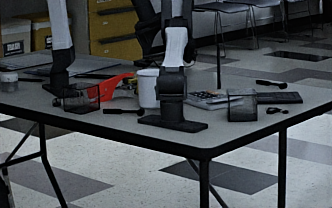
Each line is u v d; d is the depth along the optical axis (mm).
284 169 2457
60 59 2500
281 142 2436
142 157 4280
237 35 8149
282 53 7277
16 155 4374
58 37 2498
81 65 2988
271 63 6809
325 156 4184
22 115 2370
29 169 4122
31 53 3323
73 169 4107
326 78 6142
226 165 4099
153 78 2272
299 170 3974
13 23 5514
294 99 2315
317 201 3533
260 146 4410
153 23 2488
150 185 3832
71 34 6032
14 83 2587
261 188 3736
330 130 4679
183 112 2253
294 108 2259
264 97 2359
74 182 3904
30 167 4156
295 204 3510
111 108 2325
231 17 8037
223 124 2112
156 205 3563
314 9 9218
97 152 4393
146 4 2448
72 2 5951
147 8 2450
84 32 5921
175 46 2195
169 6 2295
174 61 2139
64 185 3863
